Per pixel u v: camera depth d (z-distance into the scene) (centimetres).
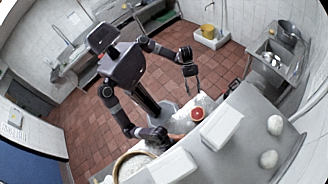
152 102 157.0
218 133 25.2
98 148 211.4
